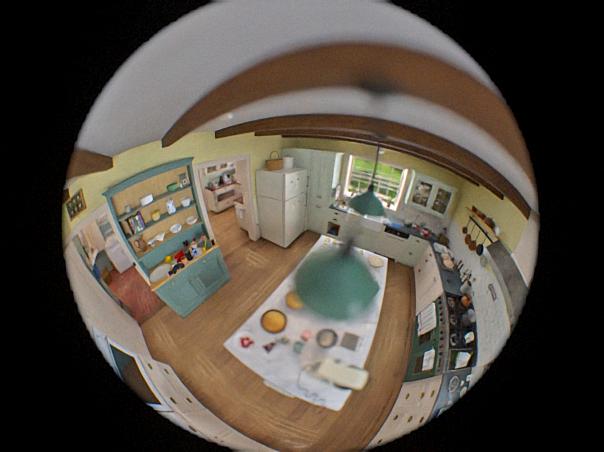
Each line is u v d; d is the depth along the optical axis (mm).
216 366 993
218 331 1483
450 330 670
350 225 3192
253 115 1016
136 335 617
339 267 400
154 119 380
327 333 972
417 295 1911
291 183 2613
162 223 1378
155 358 598
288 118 1073
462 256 1434
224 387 743
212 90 329
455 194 1924
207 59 141
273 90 277
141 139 594
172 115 466
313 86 247
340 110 773
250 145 2372
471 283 948
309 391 521
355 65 144
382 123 740
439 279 1429
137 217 929
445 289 1175
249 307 1954
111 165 445
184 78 182
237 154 2210
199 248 1807
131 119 203
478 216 1039
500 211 557
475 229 1195
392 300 2061
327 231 3753
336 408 357
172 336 1109
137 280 1636
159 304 1476
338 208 3198
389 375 892
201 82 257
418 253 2495
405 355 1098
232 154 2121
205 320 1576
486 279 634
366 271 413
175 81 171
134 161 780
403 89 149
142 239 1045
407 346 1223
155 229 1288
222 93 317
